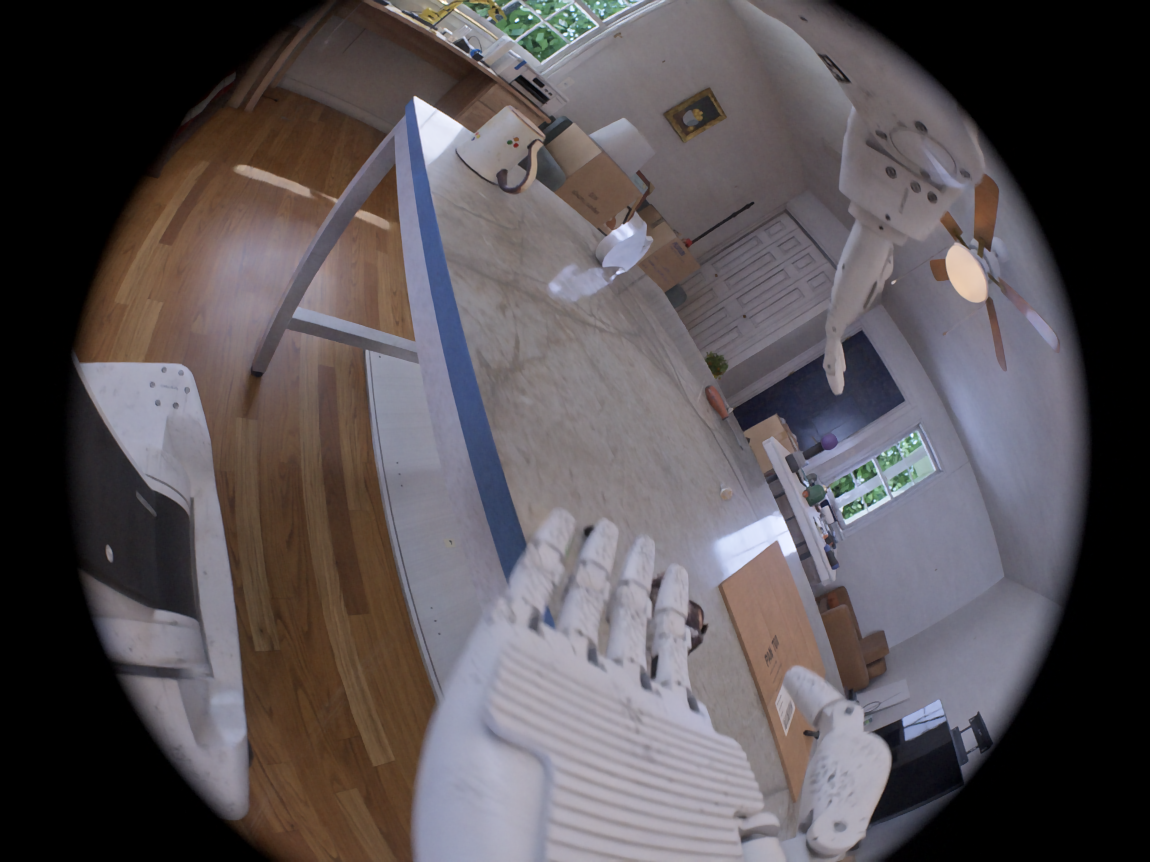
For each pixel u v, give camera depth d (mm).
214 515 371
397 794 575
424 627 863
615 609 153
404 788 596
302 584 696
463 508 261
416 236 348
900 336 3440
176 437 327
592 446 328
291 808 387
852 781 62
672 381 651
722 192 3335
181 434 333
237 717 255
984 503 2711
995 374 1741
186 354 634
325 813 432
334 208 565
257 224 928
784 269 3628
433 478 1119
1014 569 2107
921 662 2357
